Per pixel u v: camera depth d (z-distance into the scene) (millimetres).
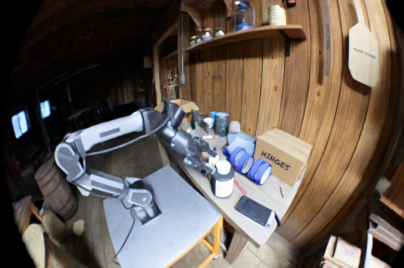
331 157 487
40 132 1474
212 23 899
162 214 426
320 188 564
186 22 1185
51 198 417
